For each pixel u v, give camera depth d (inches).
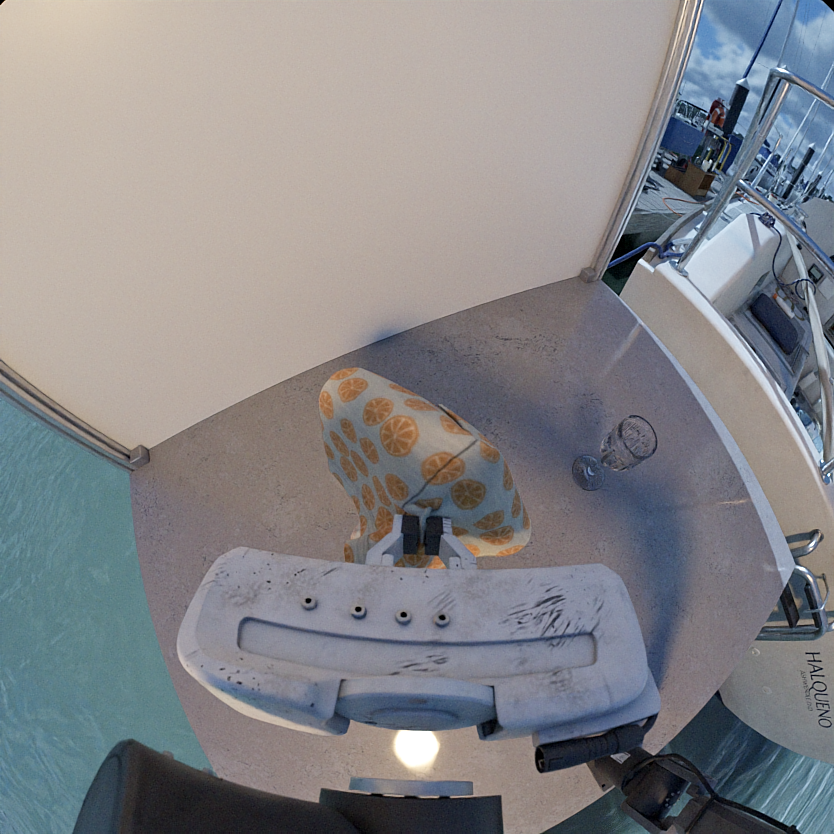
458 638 4.06
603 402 19.74
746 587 12.92
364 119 9.27
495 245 18.90
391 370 20.99
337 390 8.60
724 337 19.34
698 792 3.56
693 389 20.27
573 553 15.49
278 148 8.93
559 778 9.30
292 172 10.11
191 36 3.52
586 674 3.28
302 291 15.71
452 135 11.23
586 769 9.34
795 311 37.75
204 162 7.87
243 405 20.03
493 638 4.04
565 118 11.50
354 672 3.58
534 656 3.77
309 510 16.90
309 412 19.68
